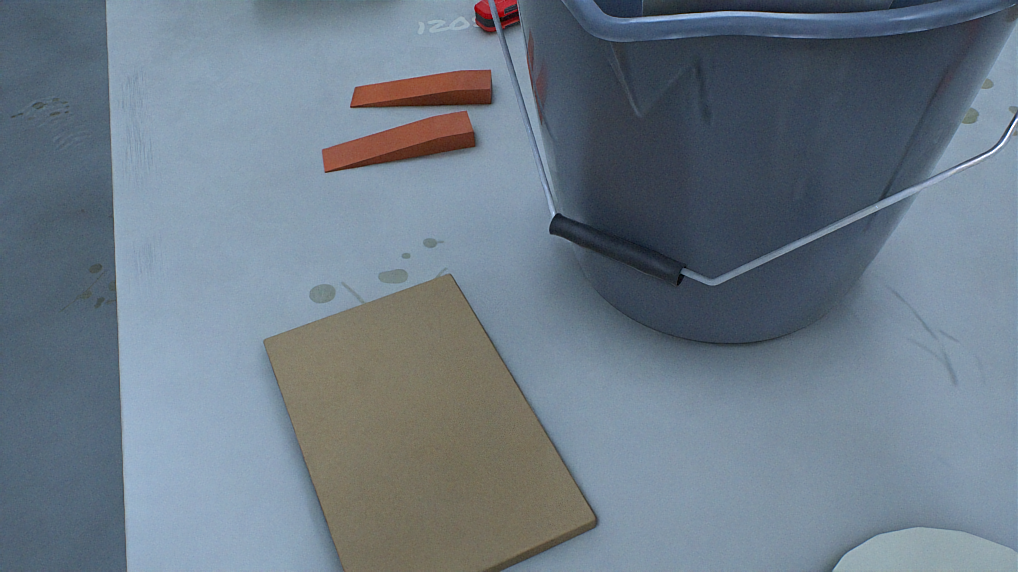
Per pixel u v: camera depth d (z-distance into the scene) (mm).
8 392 1719
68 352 1785
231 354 609
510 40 881
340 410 557
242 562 501
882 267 640
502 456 528
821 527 500
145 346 618
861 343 592
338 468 528
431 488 515
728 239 486
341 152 758
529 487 513
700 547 495
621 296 585
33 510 1533
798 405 559
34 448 1624
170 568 500
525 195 714
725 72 397
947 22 365
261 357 606
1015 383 564
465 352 586
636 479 527
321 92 831
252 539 511
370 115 801
